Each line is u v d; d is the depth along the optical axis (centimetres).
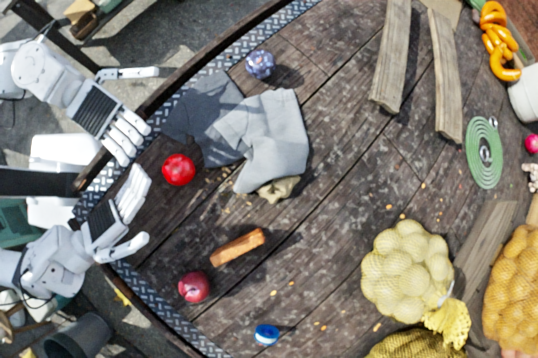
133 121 31.8
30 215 84.3
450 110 37.1
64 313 115.6
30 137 126.2
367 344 38.5
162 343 115.1
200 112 41.9
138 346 114.6
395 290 29.0
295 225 40.9
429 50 44.2
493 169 40.7
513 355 20.1
